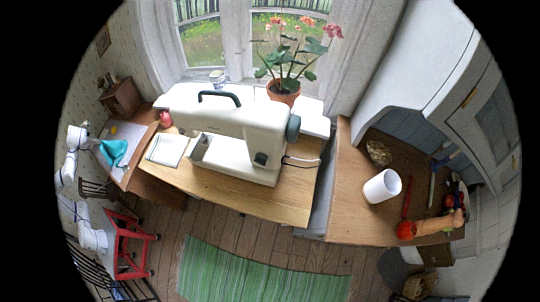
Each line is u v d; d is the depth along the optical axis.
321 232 0.465
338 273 1.007
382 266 1.031
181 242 0.964
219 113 0.303
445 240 0.349
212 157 0.470
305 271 1.005
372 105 0.360
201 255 0.948
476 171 0.348
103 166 0.408
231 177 0.520
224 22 0.337
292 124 0.318
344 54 0.348
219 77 0.518
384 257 1.072
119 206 0.893
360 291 0.924
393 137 0.543
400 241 0.354
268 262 1.013
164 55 0.434
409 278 0.894
